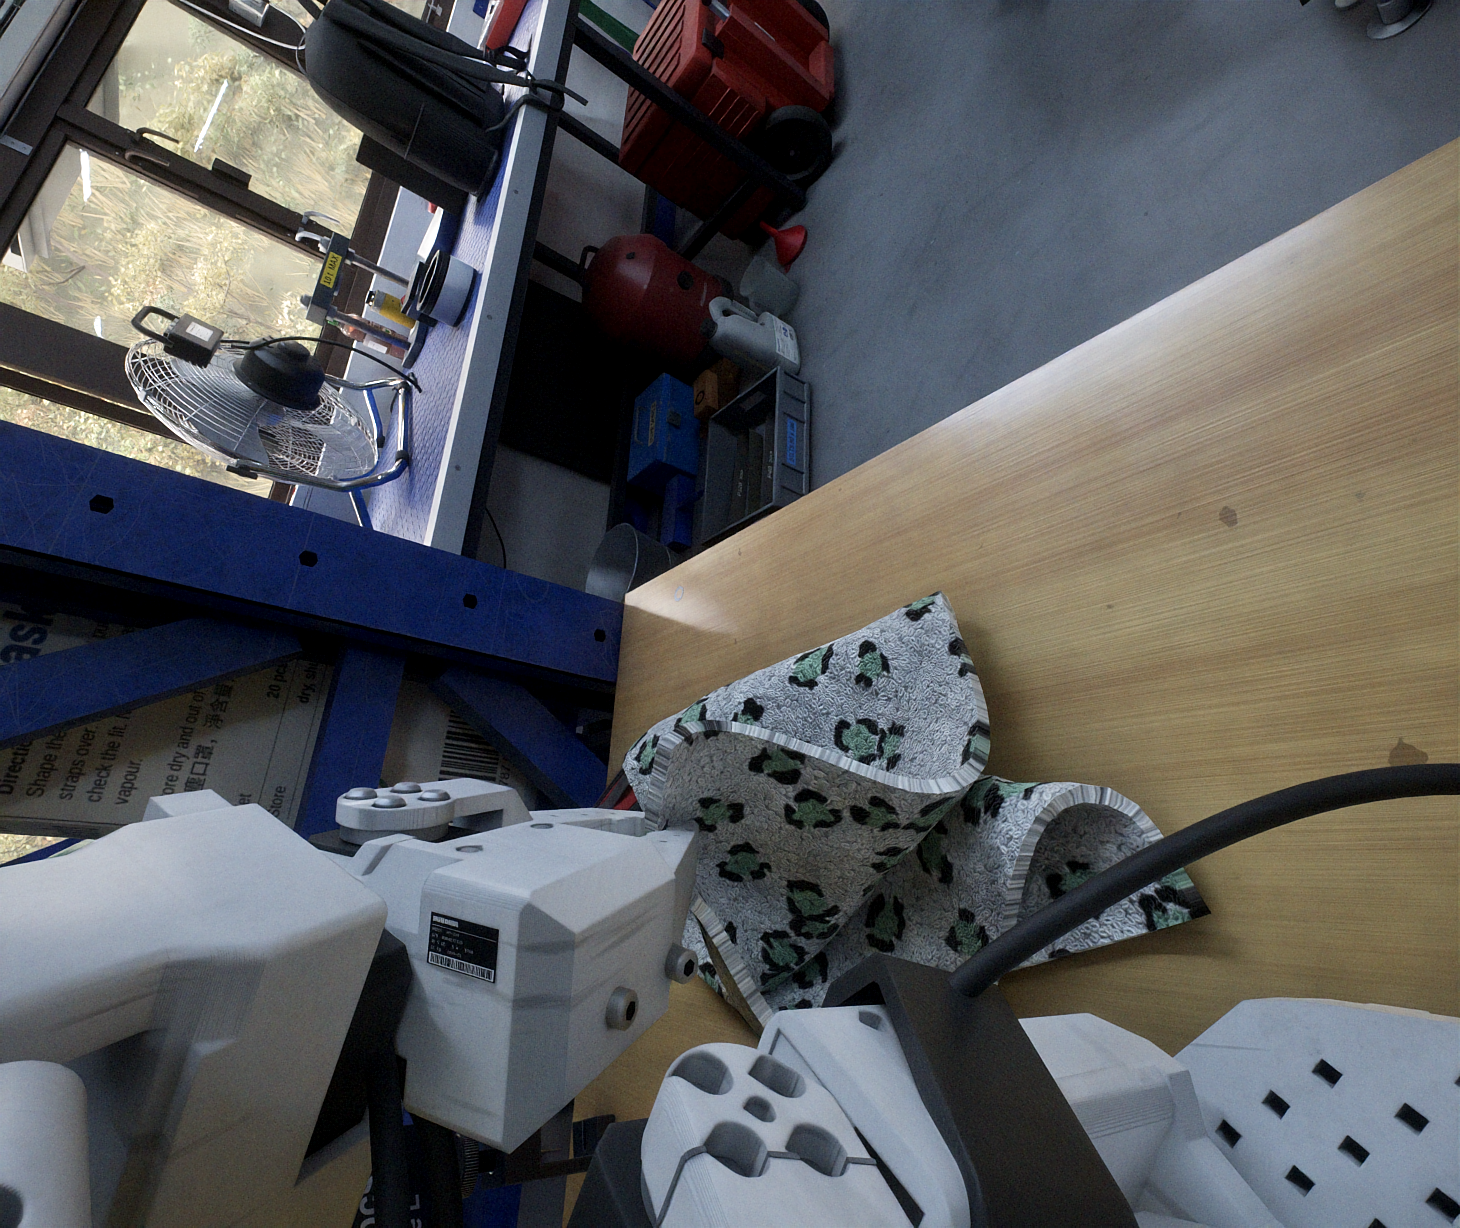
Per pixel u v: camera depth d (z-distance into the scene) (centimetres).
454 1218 10.5
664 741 17.7
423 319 171.3
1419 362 15.2
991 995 10.8
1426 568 14.3
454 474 117.2
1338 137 101.8
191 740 35.5
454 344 143.6
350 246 220.0
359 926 8.8
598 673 40.2
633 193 288.8
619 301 212.5
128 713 34.4
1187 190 118.2
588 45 177.9
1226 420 18.0
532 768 40.0
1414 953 13.0
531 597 39.0
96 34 193.0
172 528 30.1
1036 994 18.1
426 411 149.8
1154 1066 12.9
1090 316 126.8
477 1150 26.9
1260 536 16.7
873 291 178.8
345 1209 10.6
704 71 187.7
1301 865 14.6
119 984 6.8
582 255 216.3
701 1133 7.3
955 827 19.2
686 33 192.8
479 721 39.2
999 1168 7.9
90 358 171.8
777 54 194.5
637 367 248.9
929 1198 7.7
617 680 40.5
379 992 10.0
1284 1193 12.4
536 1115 10.2
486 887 10.7
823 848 19.5
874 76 204.5
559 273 253.9
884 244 180.2
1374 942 13.5
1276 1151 12.7
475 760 43.5
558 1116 155.9
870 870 19.6
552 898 10.7
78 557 27.9
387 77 145.5
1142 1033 16.0
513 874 11.2
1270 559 16.4
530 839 13.3
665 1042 29.0
